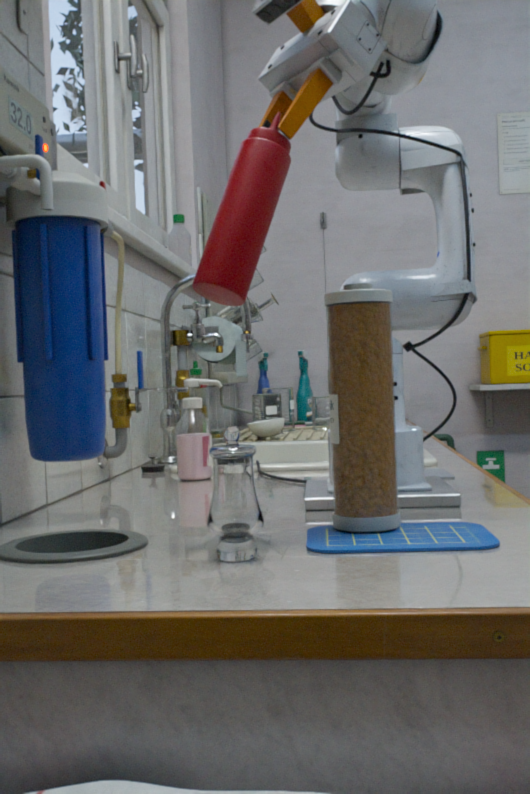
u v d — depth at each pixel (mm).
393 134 1022
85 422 982
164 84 2343
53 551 885
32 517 1050
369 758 580
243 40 3175
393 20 893
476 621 559
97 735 599
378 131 1029
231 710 589
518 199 3088
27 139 1013
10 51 1079
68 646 587
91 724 599
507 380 2866
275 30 3162
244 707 588
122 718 597
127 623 583
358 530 833
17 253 991
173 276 2107
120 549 795
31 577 712
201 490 1253
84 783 558
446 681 574
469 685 572
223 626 576
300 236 3169
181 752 593
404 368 3141
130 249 1688
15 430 1051
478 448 3121
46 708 602
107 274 1488
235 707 589
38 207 955
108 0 1774
